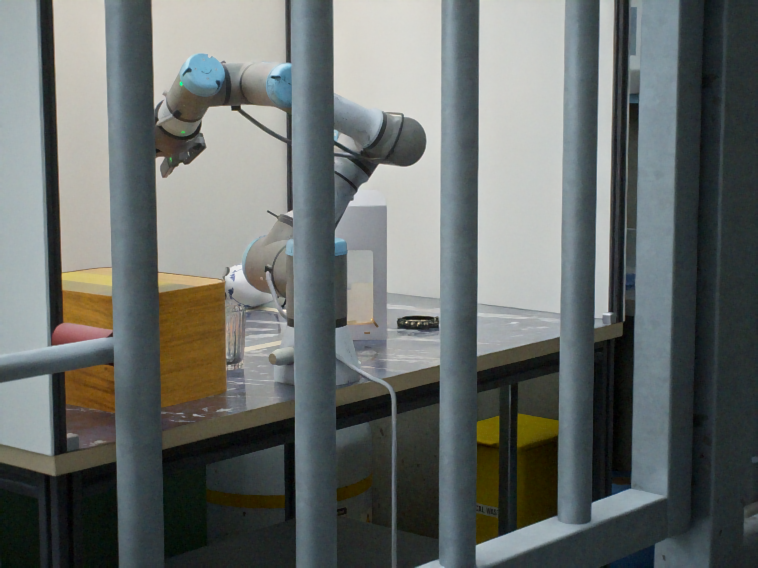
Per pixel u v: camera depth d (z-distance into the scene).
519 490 3.868
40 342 1.973
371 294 2.911
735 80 1.437
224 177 3.277
